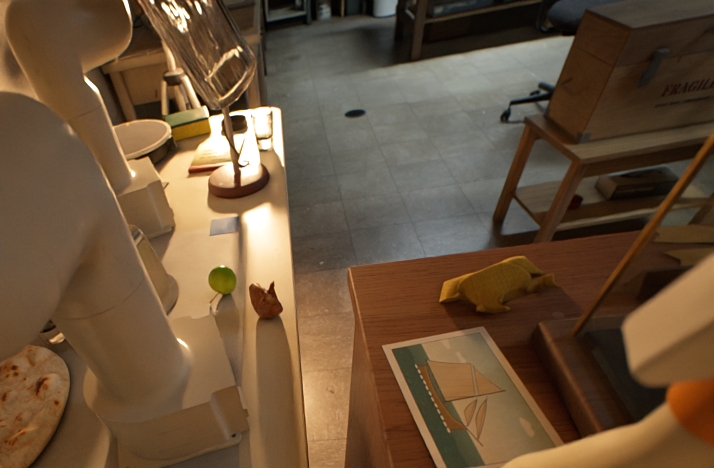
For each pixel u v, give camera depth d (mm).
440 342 363
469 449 296
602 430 270
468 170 2060
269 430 394
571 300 371
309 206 2076
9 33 450
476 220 1795
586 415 281
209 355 360
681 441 124
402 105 2675
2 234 154
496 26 3371
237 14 1533
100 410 339
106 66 1377
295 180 2267
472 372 338
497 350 348
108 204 233
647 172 1480
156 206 621
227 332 485
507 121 2319
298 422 394
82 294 246
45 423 421
